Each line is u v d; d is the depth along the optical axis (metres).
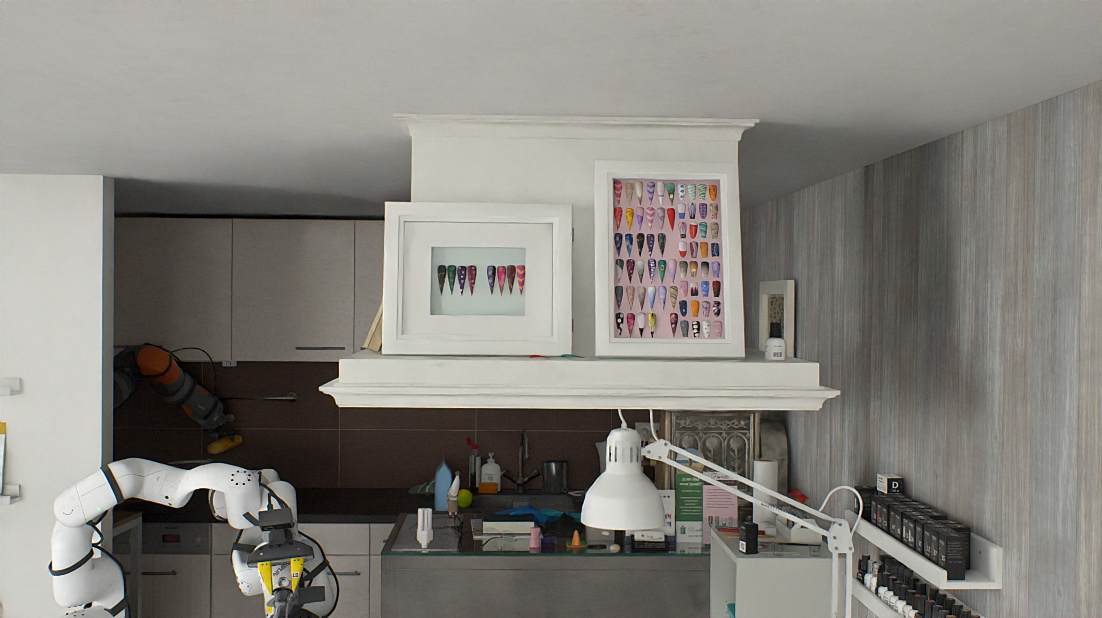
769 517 3.546
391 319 2.157
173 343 4.961
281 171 3.240
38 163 3.101
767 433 3.709
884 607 2.420
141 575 4.533
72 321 3.403
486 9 1.381
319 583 3.025
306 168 3.155
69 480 3.409
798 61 1.665
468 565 3.460
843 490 3.118
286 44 1.587
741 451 3.688
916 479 2.563
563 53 1.627
